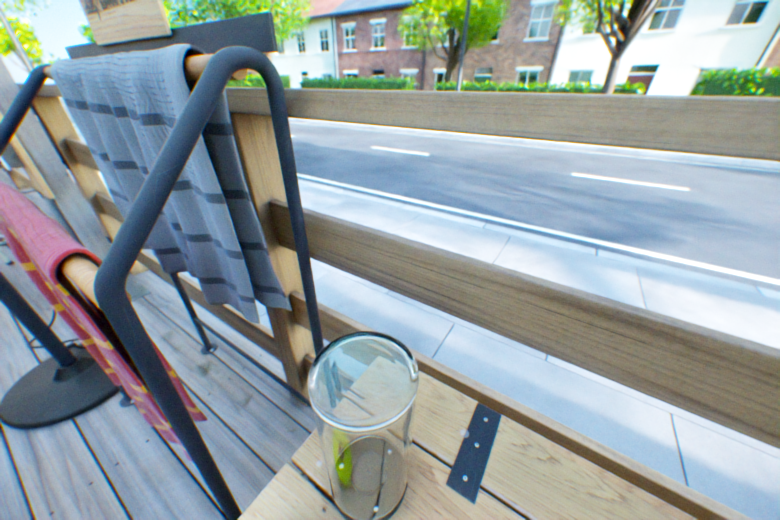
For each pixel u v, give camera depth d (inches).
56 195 49.20
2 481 33.27
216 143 18.21
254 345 51.96
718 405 13.19
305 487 14.30
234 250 20.21
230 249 20.25
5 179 138.57
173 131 11.98
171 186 12.25
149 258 58.91
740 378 12.26
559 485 14.63
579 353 15.84
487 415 17.68
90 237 54.46
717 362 12.46
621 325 13.97
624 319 13.77
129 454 36.03
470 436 16.57
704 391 13.25
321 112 15.65
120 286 11.78
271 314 33.71
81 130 26.95
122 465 34.97
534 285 15.52
